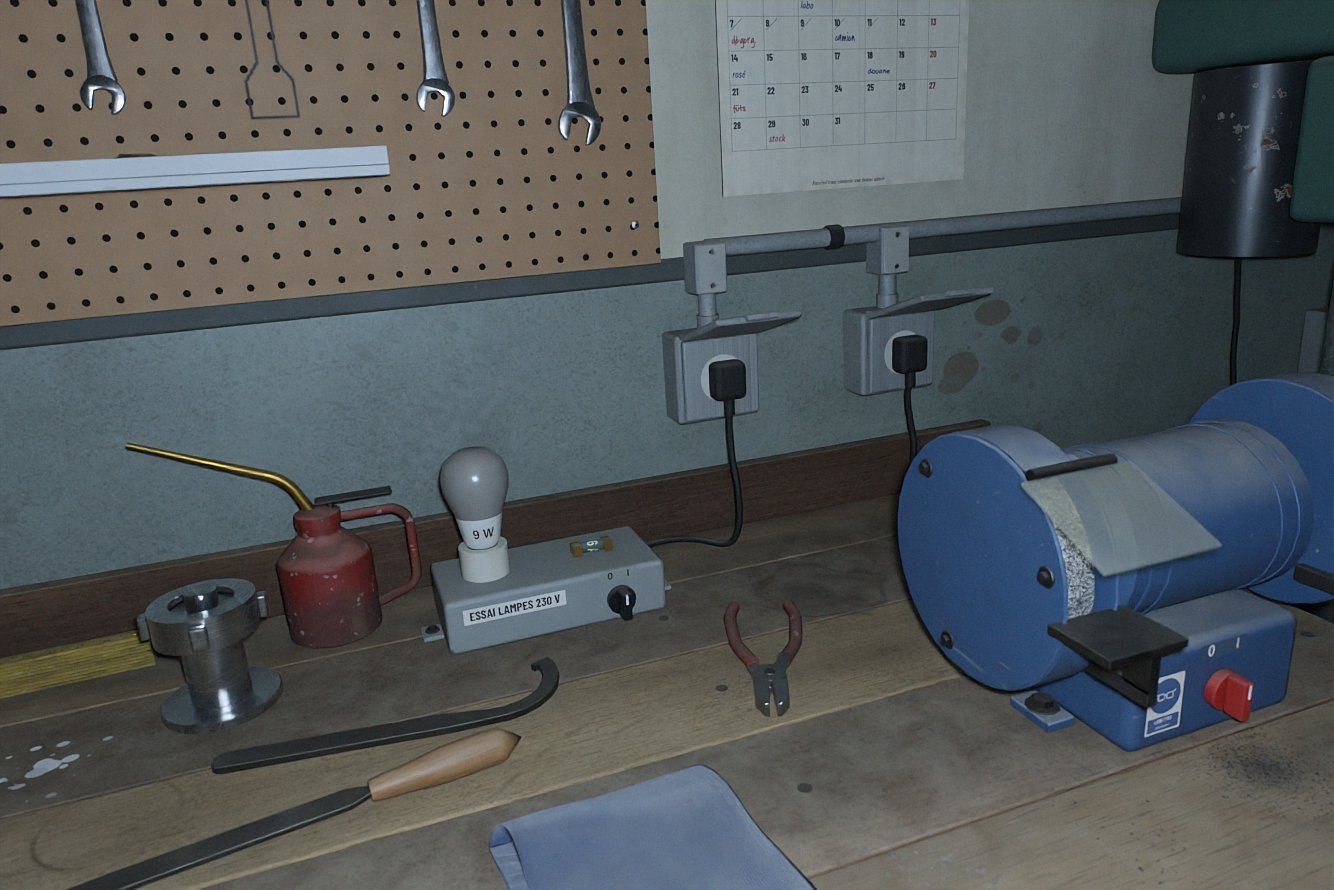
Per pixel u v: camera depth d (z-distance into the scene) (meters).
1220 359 1.281
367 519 0.923
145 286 0.783
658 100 0.919
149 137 0.757
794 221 1.004
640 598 0.848
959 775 0.608
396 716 0.714
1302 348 1.325
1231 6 0.964
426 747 0.673
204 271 0.796
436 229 0.853
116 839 0.596
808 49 0.956
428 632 0.832
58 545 0.831
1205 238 1.051
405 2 0.798
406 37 0.805
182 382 0.833
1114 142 1.126
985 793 0.590
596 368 0.967
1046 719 0.648
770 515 1.062
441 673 0.773
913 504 0.658
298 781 0.643
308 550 0.812
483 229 0.868
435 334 0.900
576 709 0.709
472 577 0.821
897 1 0.977
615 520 0.994
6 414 0.792
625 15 0.864
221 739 0.698
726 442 1.043
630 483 0.996
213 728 0.706
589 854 0.532
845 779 0.611
